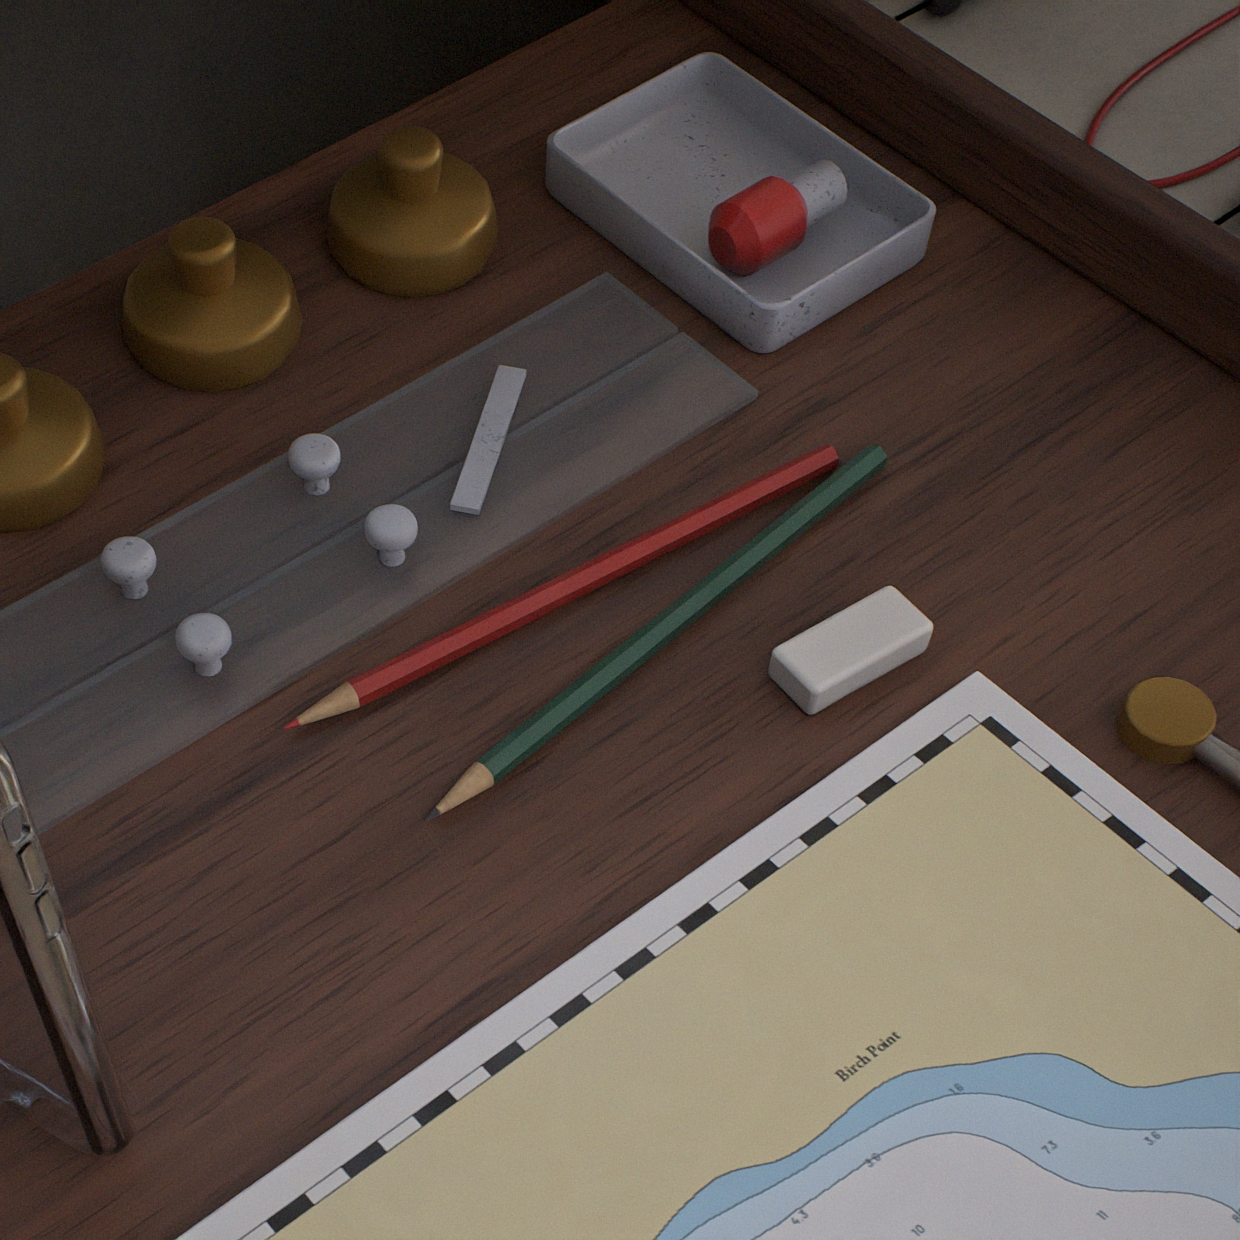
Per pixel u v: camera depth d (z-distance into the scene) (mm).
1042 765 476
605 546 523
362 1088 434
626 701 494
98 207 1098
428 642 497
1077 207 566
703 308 568
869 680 495
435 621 509
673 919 451
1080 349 564
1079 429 546
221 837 471
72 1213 418
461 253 569
